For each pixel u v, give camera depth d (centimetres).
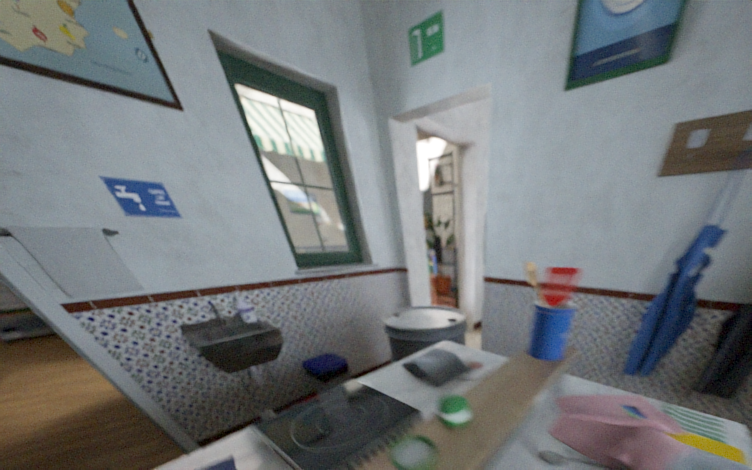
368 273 226.0
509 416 52.3
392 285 252.0
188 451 166.8
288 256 175.0
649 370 159.7
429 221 533.4
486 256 190.8
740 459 58.5
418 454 40.1
